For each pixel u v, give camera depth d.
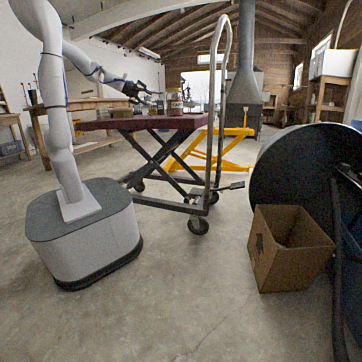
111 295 0.590
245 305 0.557
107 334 0.451
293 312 0.507
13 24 2.183
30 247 0.772
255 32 5.752
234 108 3.314
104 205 0.669
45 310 0.489
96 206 0.643
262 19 4.773
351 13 2.250
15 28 2.204
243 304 0.561
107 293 0.596
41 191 1.418
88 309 0.524
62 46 0.513
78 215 0.583
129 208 0.697
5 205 1.159
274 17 4.251
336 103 2.674
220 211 1.134
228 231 0.948
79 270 0.572
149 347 0.428
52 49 0.430
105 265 0.656
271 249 0.527
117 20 2.638
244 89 3.062
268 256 0.546
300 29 4.159
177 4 2.267
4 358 0.362
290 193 1.116
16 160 2.599
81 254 0.564
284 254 0.487
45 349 0.389
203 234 0.902
